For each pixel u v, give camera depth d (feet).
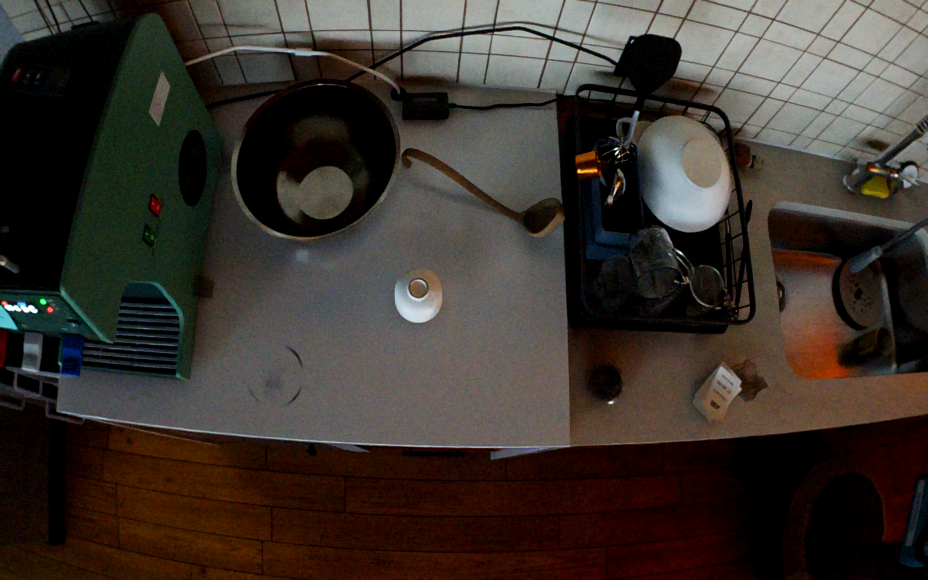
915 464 6.559
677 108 3.796
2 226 1.661
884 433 6.624
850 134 3.833
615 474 6.113
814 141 4.009
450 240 3.321
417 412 3.045
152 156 2.309
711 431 3.440
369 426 2.995
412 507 5.786
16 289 1.613
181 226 2.737
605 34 3.121
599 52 3.284
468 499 5.876
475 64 3.425
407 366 3.104
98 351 2.745
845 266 4.776
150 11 2.640
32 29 2.460
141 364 2.767
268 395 2.969
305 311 3.116
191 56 3.104
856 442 6.537
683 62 3.308
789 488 5.772
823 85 3.317
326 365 3.052
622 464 6.151
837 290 4.767
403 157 3.356
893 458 6.542
